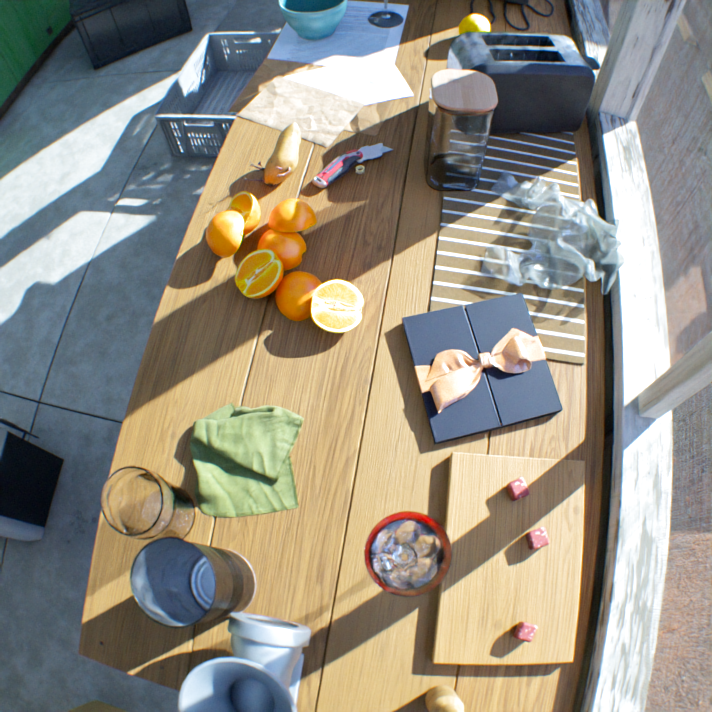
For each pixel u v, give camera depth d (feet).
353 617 2.253
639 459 2.417
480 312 2.784
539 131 3.326
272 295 2.881
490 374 2.660
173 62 7.885
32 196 6.764
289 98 3.487
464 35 2.962
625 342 2.660
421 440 2.583
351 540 2.394
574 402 2.663
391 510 2.451
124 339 5.854
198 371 2.706
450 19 3.954
